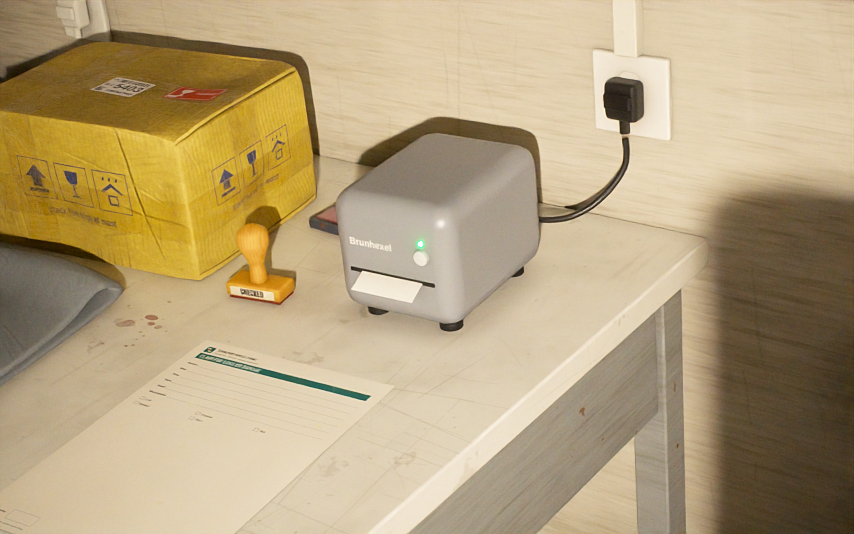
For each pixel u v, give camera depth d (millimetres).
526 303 1393
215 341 1384
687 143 1450
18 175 1563
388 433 1219
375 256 1344
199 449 1222
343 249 1366
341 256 1518
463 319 1377
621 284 1409
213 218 1491
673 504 1591
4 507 1174
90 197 1517
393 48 1628
